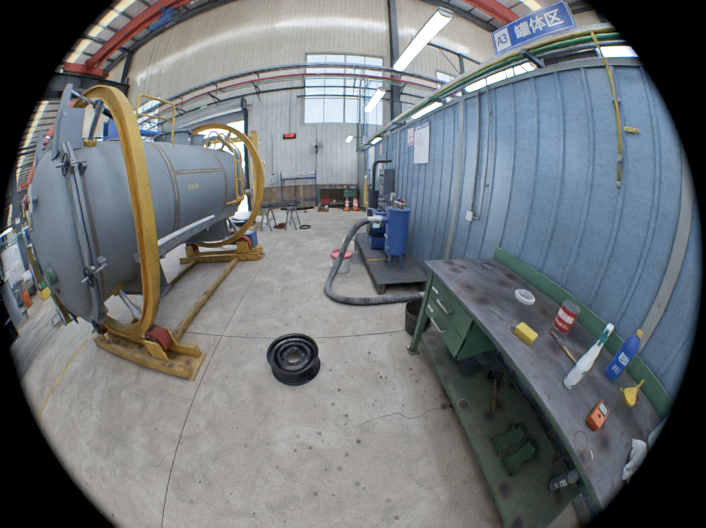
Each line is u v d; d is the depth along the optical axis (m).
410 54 1.286
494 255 1.358
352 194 8.000
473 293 0.923
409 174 3.095
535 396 0.386
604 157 0.326
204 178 1.824
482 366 1.113
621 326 0.294
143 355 1.029
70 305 0.361
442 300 1.124
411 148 2.873
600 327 0.418
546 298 0.819
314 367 1.386
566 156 0.593
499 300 0.850
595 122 0.291
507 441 0.586
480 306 0.818
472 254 1.731
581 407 0.222
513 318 0.711
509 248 1.244
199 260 3.129
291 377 1.272
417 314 1.920
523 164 0.969
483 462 0.536
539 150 0.790
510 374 1.099
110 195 0.591
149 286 0.888
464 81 1.151
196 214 1.821
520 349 0.543
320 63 5.112
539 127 0.718
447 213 2.121
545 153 0.749
